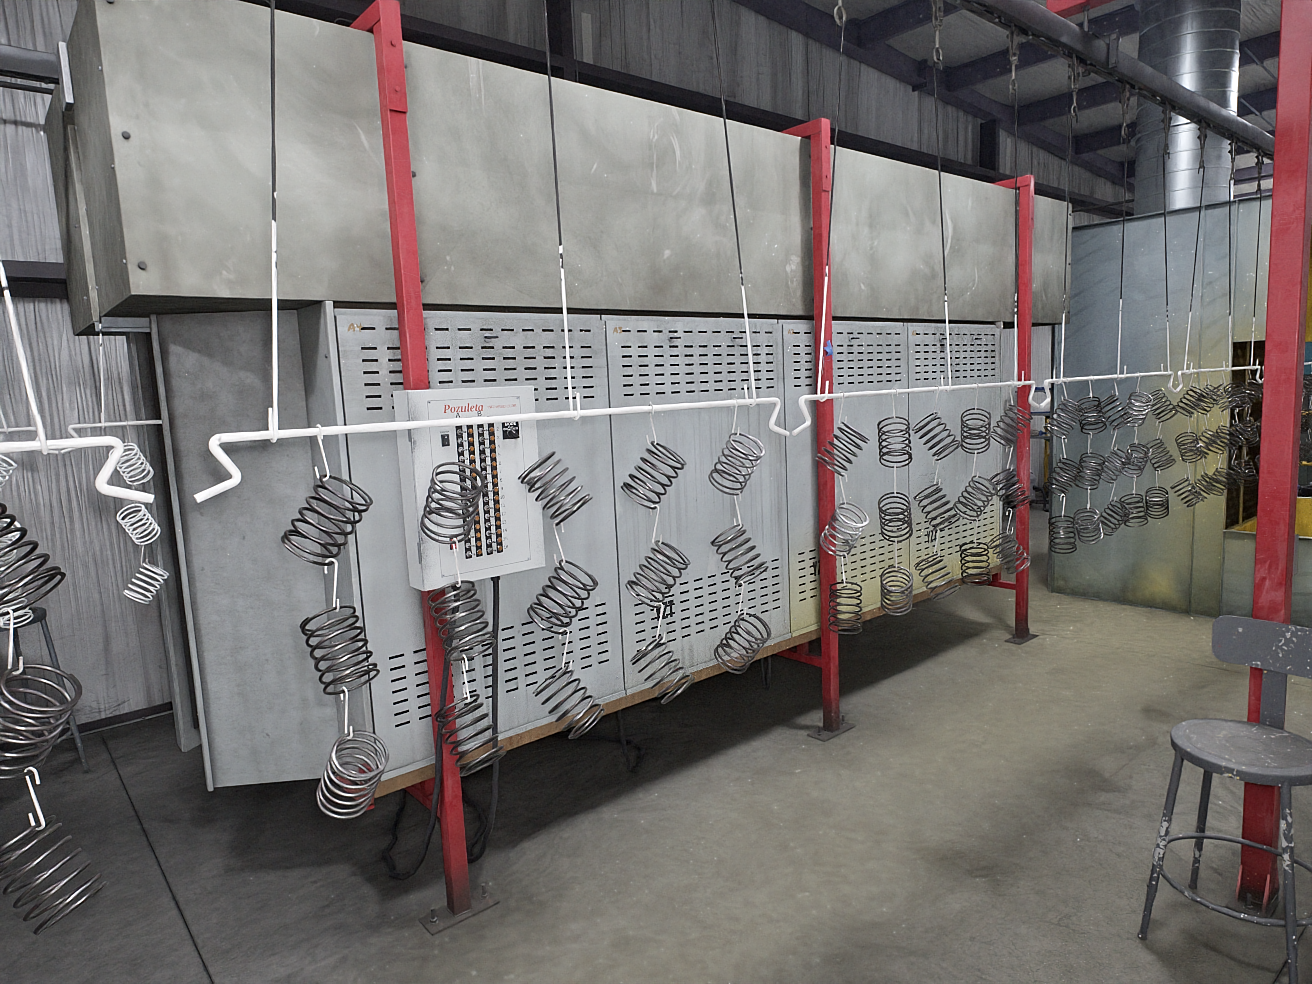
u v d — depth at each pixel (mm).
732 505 3322
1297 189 2181
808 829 2972
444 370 2481
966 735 3681
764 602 3489
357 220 2301
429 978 2300
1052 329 5762
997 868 2688
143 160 1966
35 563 3999
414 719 2491
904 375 4046
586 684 2905
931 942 2353
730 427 3285
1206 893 2514
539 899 2635
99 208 2176
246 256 2124
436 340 2454
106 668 4221
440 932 2495
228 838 3092
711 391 3203
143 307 2217
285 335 2435
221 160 2073
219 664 2533
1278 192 2213
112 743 4024
